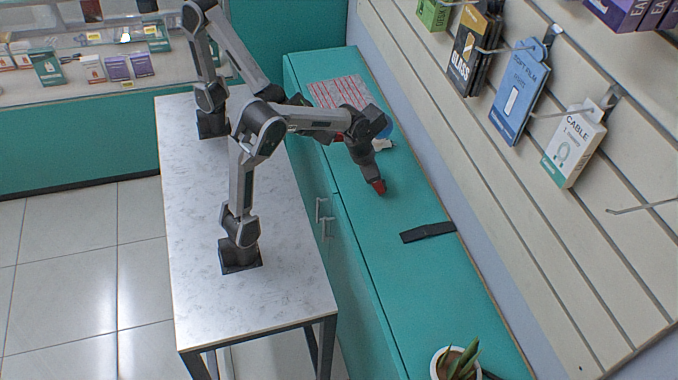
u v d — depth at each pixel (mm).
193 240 1203
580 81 748
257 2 1761
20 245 2007
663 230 649
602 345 807
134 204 2184
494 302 1165
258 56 1935
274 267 1167
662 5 528
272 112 902
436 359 985
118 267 1969
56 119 1879
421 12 1117
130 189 2240
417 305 1148
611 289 764
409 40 1343
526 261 985
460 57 992
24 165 1997
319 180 1526
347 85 1679
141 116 1987
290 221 1259
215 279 1135
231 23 1799
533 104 843
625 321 746
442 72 1195
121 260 1991
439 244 1268
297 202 1302
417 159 1468
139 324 1817
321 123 1017
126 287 1913
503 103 914
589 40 715
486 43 918
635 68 645
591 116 706
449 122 1203
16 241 2018
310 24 1894
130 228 2098
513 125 896
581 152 726
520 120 872
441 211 1341
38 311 1823
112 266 1970
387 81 1622
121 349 1749
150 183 2271
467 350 940
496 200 1063
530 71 820
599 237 770
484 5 881
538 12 819
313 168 1590
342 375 1739
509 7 885
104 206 2167
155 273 1962
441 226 1298
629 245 712
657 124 640
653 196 655
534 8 827
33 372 1674
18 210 2123
